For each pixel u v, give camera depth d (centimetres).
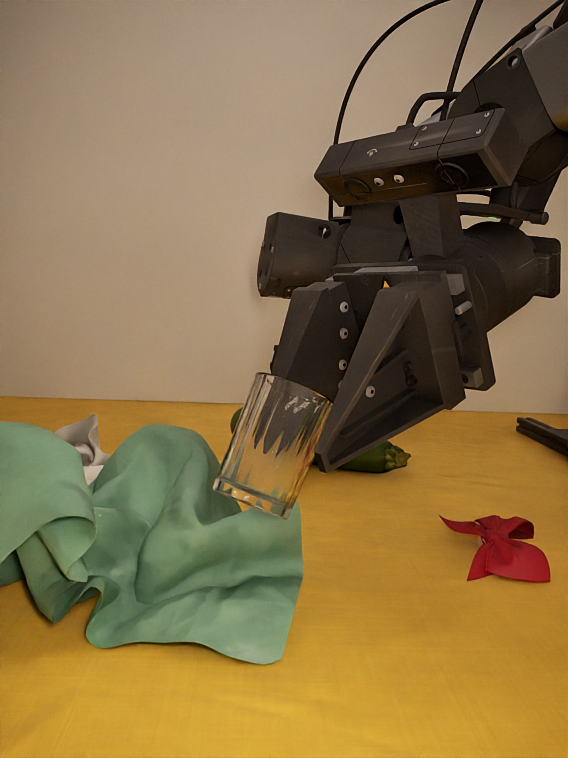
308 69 108.2
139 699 29.6
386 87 109.0
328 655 33.9
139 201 109.5
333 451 34.9
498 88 41.0
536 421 94.3
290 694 30.4
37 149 108.1
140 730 27.5
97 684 30.6
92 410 102.0
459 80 109.3
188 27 106.9
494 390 115.2
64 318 111.2
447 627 37.4
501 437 93.0
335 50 108.1
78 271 110.4
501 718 29.2
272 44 107.6
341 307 40.5
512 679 32.4
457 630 37.0
